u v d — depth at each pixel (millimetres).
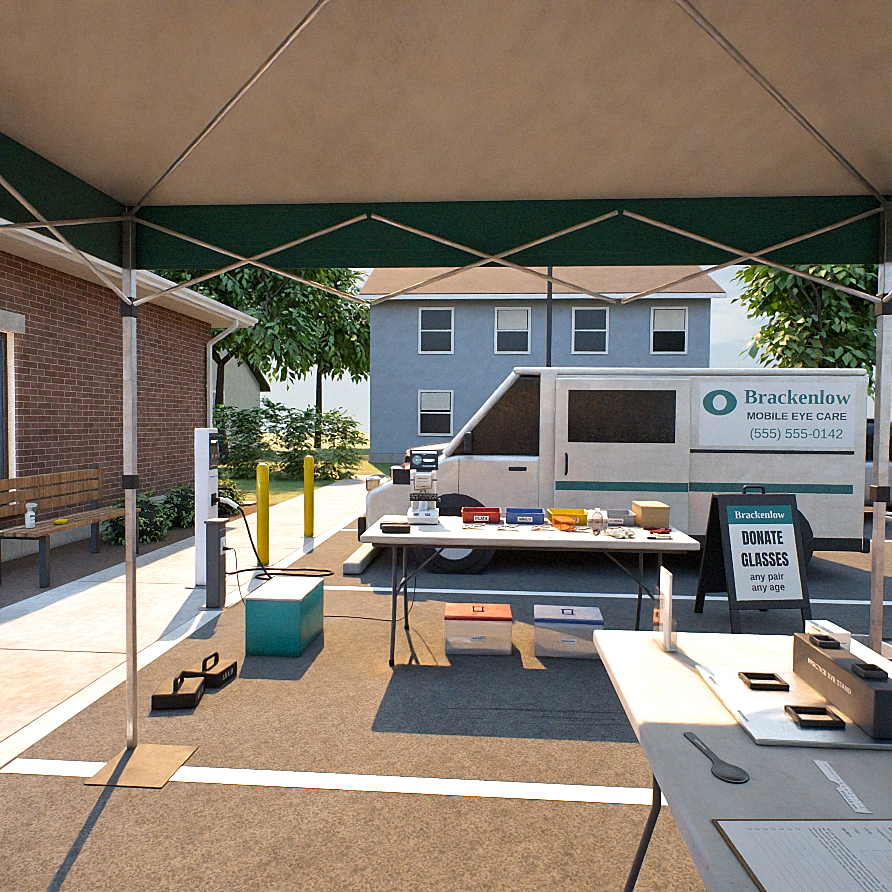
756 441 5500
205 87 2043
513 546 3472
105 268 6846
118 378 7896
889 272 2358
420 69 1940
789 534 4278
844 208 2406
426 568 5728
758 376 5484
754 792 1079
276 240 2560
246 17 1838
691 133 2139
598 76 1940
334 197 2506
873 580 2411
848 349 11466
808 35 1819
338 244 2543
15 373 6220
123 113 2053
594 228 2472
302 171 2368
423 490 3908
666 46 1857
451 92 2002
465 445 5510
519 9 1771
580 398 5531
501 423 5683
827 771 1145
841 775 1134
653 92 1993
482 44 1860
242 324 10626
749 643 1816
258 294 19195
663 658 1693
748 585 4174
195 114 2145
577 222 2476
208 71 1993
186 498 8101
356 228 2536
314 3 1789
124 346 2570
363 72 1961
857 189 2373
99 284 7473
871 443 8834
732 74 1928
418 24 1821
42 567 5126
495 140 2189
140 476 8414
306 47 1903
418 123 2125
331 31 1855
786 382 5468
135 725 2635
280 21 1840
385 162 2309
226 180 2429
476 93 2000
